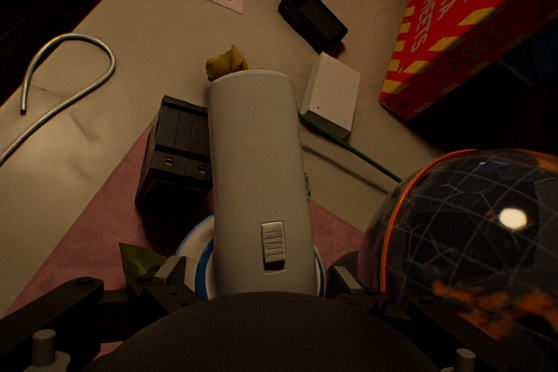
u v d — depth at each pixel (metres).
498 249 0.220
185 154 0.311
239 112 0.157
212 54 0.457
